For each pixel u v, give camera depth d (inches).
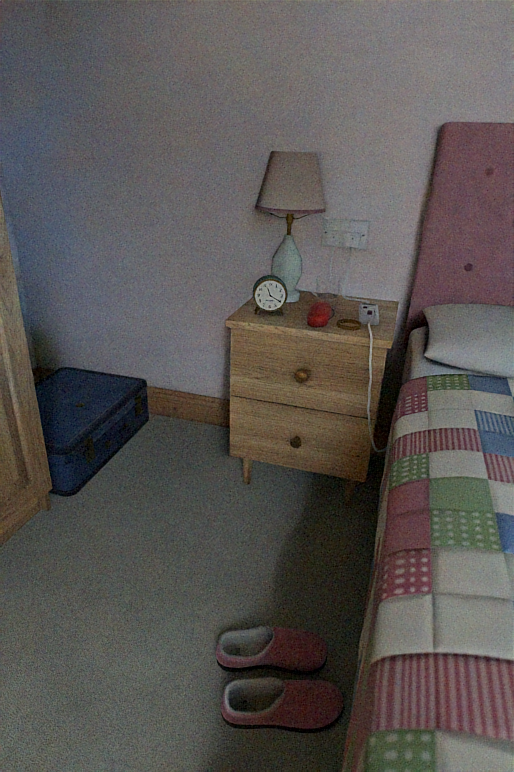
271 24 56.40
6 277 47.33
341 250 64.33
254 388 57.88
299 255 60.26
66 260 76.77
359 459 57.72
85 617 47.26
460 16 51.35
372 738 18.42
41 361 86.52
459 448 33.40
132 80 63.18
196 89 61.45
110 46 62.28
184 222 68.86
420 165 57.86
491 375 45.65
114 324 79.04
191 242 69.75
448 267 58.62
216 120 62.25
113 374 80.03
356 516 61.73
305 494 65.30
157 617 47.54
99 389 75.20
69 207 72.96
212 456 72.50
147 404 79.80
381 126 57.38
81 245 74.96
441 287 59.76
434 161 57.29
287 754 37.20
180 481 66.85
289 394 56.88
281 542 57.19
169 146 65.22
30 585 50.41
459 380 42.68
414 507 29.07
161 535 57.51
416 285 60.63
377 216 61.43
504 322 46.98
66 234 74.92
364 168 59.67
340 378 54.26
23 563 52.98
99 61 63.39
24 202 74.76
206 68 60.17
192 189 66.66
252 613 48.34
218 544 56.54
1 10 64.30
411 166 58.16
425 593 23.18
